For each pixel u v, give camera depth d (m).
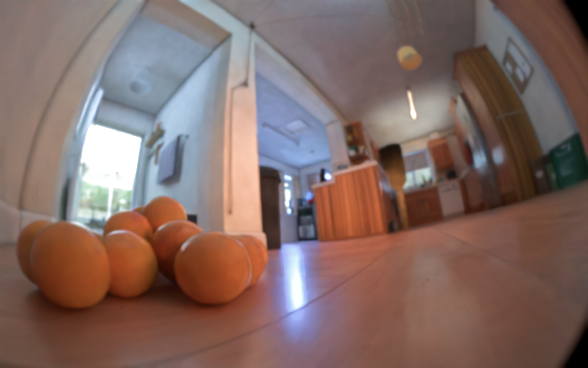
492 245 0.190
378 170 2.475
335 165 3.709
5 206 0.247
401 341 0.072
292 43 2.309
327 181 2.891
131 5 0.862
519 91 1.105
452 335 0.058
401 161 2.279
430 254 0.295
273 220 1.643
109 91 2.524
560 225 0.087
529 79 0.828
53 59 0.371
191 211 1.838
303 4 1.726
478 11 1.099
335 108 3.800
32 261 0.071
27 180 0.420
